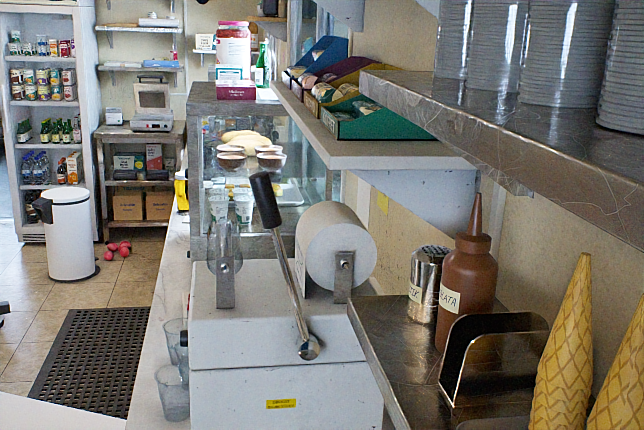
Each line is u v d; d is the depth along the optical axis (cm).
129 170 500.0
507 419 61.4
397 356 74.5
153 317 187.8
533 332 63.6
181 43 517.2
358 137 97.2
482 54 61.0
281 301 105.8
